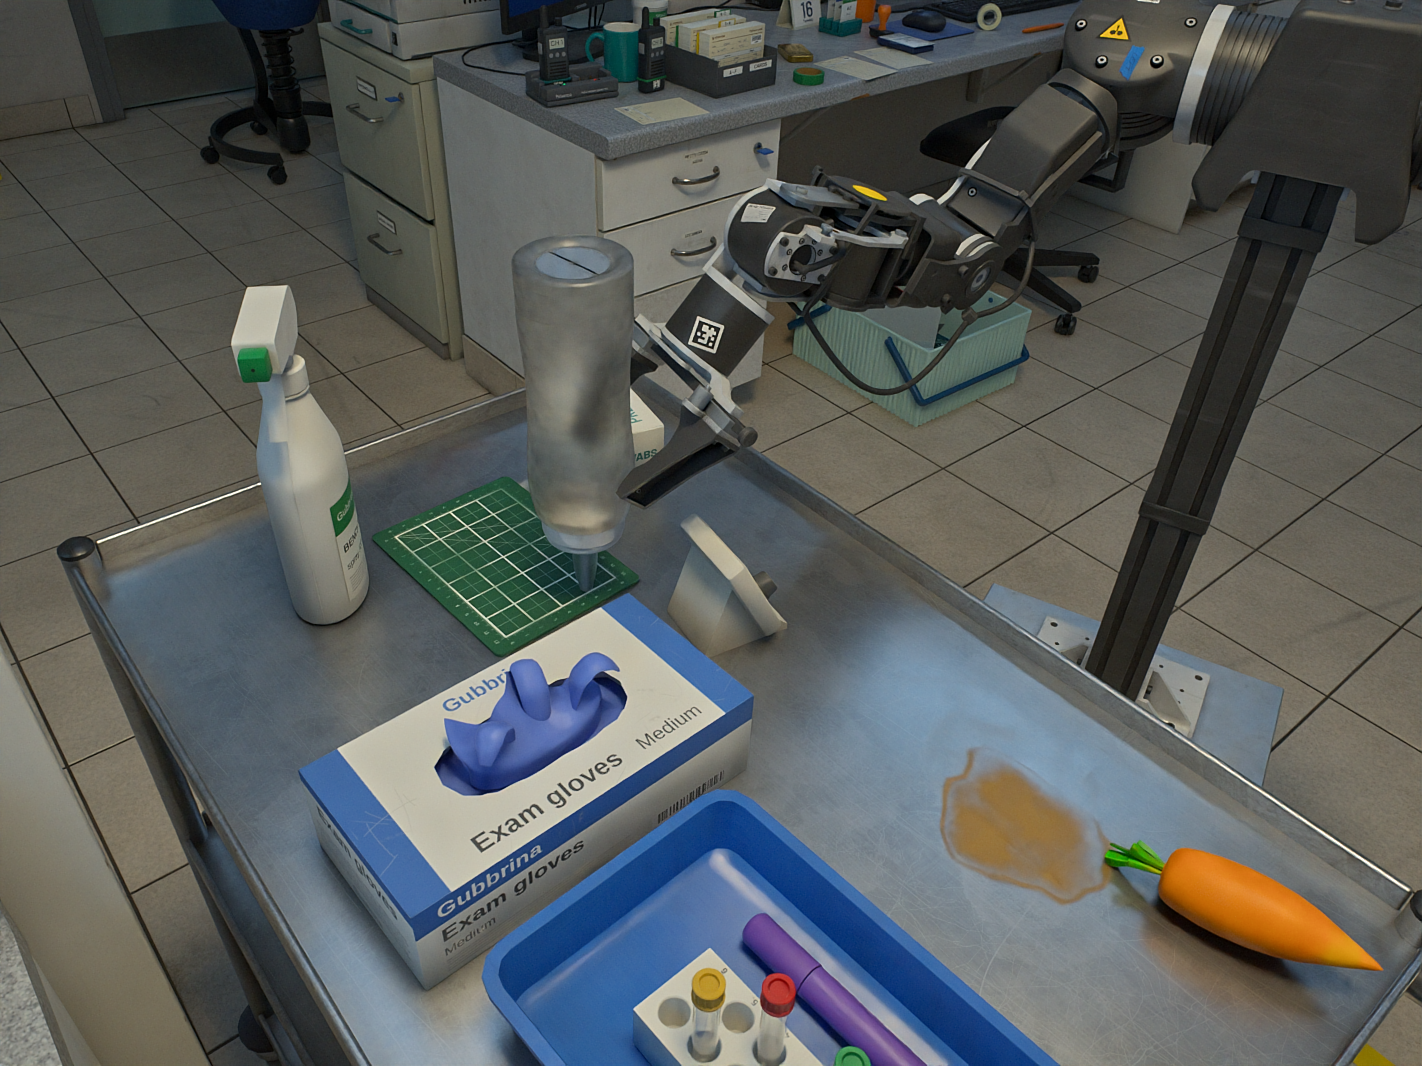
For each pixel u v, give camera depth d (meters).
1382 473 2.545
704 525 0.770
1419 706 1.960
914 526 2.331
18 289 3.063
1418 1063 1.446
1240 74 0.822
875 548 0.878
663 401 1.039
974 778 0.703
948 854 0.657
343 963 0.590
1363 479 2.523
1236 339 0.939
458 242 2.547
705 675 0.673
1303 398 2.806
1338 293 3.306
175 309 2.998
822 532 0.900
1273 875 0.652
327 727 0.720
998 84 3.416
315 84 4.615
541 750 0.620
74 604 2.061
